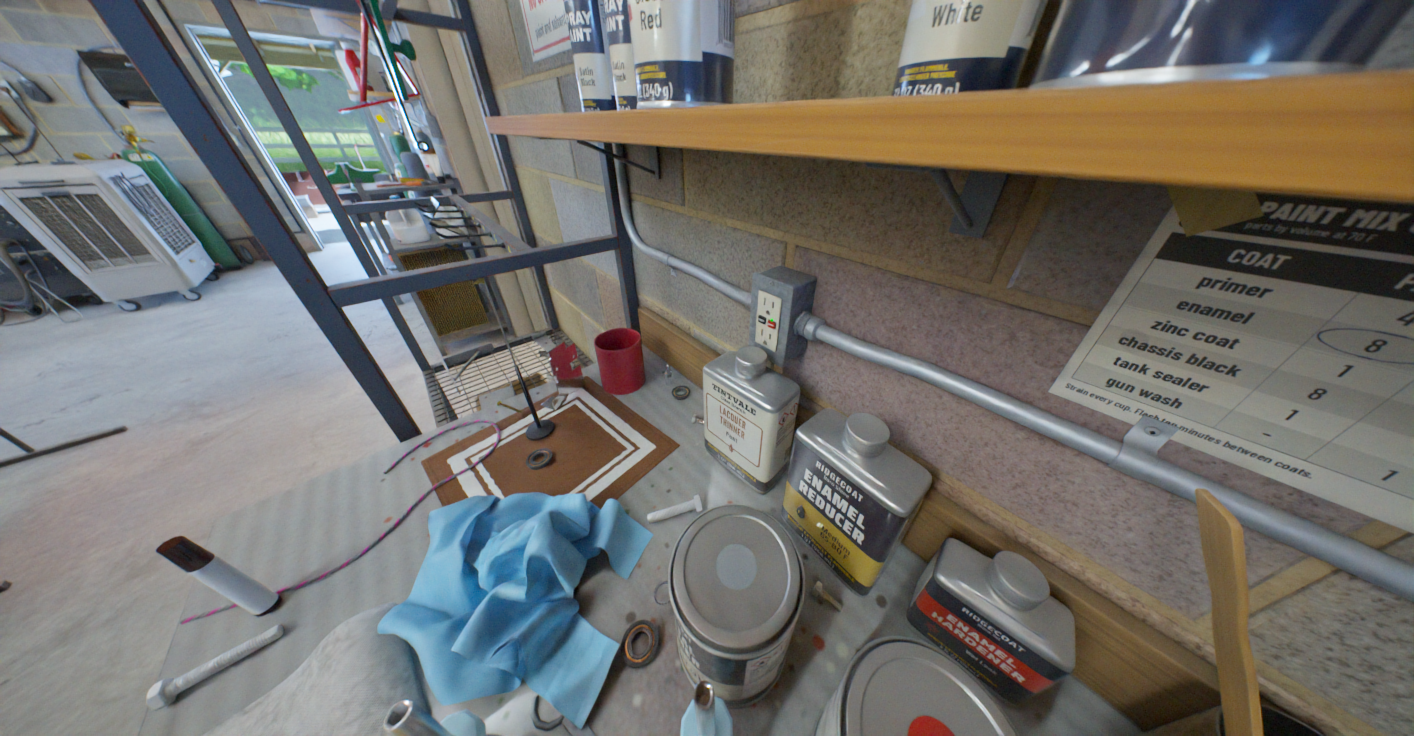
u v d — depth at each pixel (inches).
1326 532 7.28
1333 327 6.66
